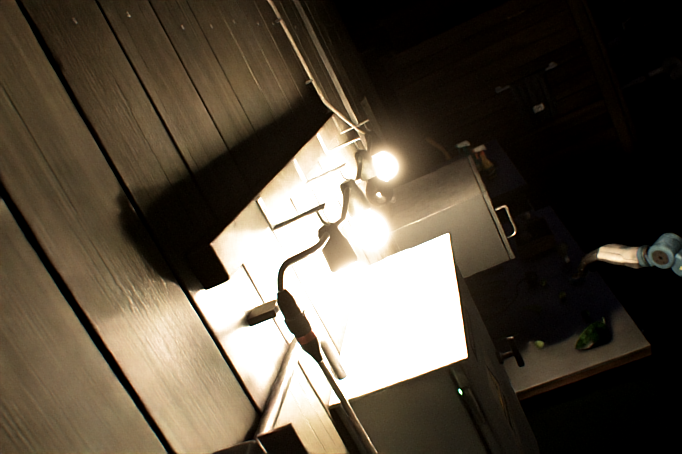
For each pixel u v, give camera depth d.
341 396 0.723
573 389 1.776
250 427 0.602
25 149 0.456
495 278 2.568
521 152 5.750
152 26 0.774
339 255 0.768
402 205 1.919
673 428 2.457
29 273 0.411
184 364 0.541
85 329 0.449
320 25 2.152
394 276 1.129
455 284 0.969
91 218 0.500
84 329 0.440
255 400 0.634
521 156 5.763
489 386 0.923
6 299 0.382
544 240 2.548
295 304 0.684
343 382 0.845
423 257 1.149
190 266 0.622
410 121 5.794
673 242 1.603
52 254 0.439
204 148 0.776
